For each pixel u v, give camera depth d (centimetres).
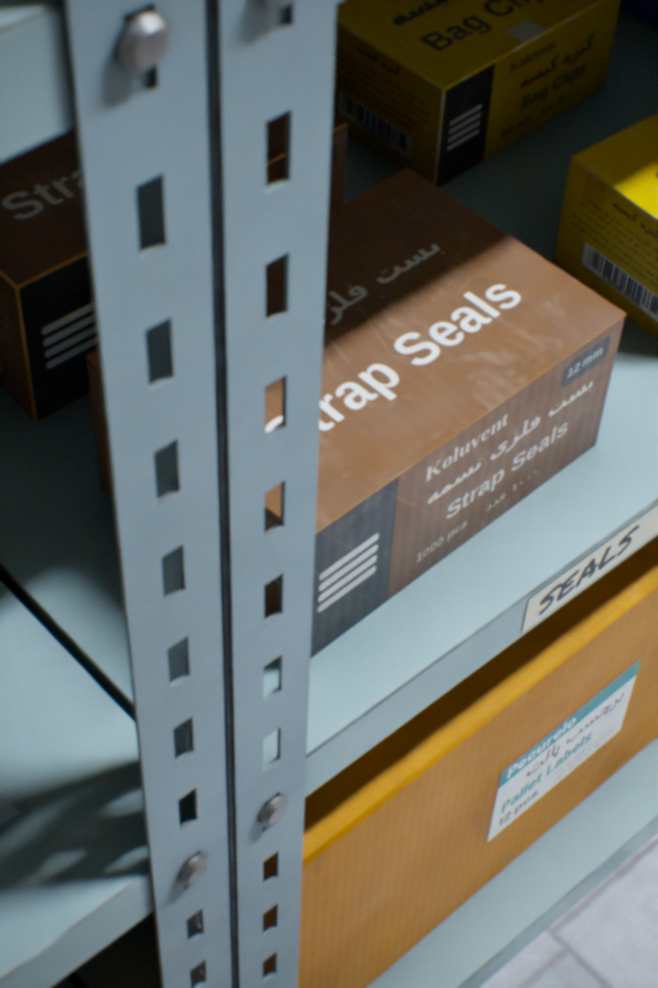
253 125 44.4
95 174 41.4
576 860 116.8
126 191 42.6
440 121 93.0
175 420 50.0
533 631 99.9
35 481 81.2
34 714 72.5
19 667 74.1
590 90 102.5
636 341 89.0
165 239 44.8
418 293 77.6
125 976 110.2
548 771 109.5
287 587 61.0
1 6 37.4
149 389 48.3
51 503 80.3
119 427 48.3
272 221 47.4
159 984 109.9
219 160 44.6
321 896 93.9
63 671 74.0
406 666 74.8
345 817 91.2
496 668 98.0
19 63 37.9
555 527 80.4
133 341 46.4
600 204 87.7
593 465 83.1
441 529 76.8
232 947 79.1
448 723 95.4
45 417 84.0
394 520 72.8
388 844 96.5
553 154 99.2
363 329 75.9
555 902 114.7
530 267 79.0
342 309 76.7
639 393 86.4
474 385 73.8
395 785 92.7
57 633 76.3
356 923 100.8
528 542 79.7
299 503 57.9
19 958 65.2
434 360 74.8
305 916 94.0
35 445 82.7
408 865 101.2
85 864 67.9
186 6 40.1
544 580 78.2
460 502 76.5
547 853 117.1
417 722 95.4
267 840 73.7
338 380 73.7
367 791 92.4
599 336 76.7
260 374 51.6
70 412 84.3
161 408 49.2
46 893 67.0
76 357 82.7
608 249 88.9
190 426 50.7
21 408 84.3
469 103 93.8
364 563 73.1
